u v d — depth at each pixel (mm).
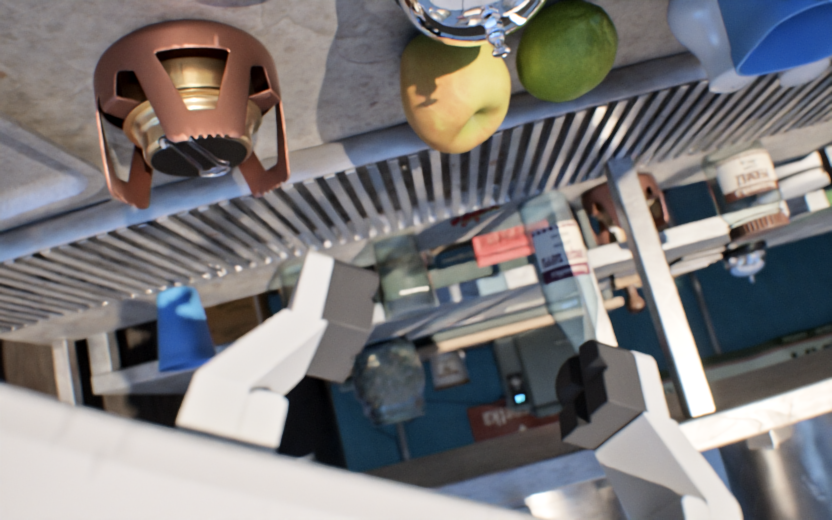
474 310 1148
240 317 3276
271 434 87
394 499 80
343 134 476
